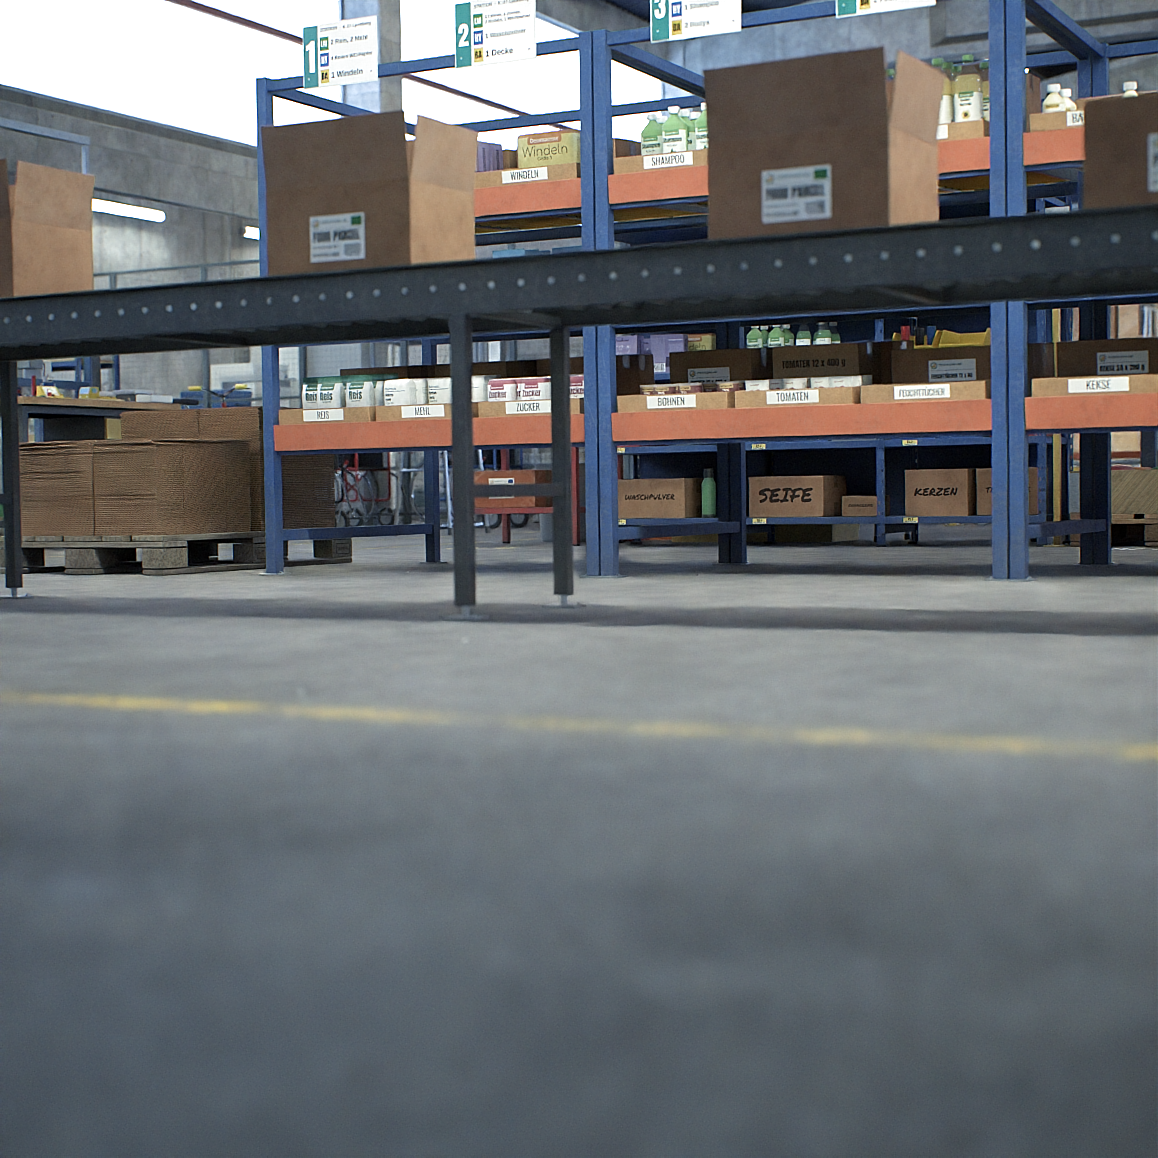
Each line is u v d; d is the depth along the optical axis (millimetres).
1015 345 5639
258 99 6867
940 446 9231
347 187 4519
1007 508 5675
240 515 7500
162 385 19859
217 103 20796
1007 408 5670
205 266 17250
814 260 3901
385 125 4450
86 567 7197
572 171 6304
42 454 7324
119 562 7866
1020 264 3710
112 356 17782
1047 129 5579
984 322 9354
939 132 5725
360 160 4494
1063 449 9202
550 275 4189
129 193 19351
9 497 5515
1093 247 3644
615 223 7402
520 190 6390
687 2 6082
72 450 7251
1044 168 5594
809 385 6164
